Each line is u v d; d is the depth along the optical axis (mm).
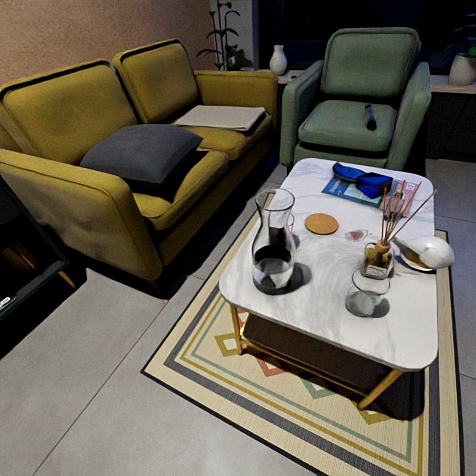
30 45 1086
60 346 1025
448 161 1813
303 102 1420
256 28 2017
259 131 1470
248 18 1931
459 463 688
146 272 983
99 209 782
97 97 1117
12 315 1146
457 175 1682
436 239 608
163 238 1023
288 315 591
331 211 844
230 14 1965
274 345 821
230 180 1392
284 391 852
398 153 1263
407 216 801
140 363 957
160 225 948
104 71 1144
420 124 1163
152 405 853
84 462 755
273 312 599
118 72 1232
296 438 759
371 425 767
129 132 1008
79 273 1301
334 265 684
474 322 973
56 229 1065
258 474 711
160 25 1635
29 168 862
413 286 620
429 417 770
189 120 1467
